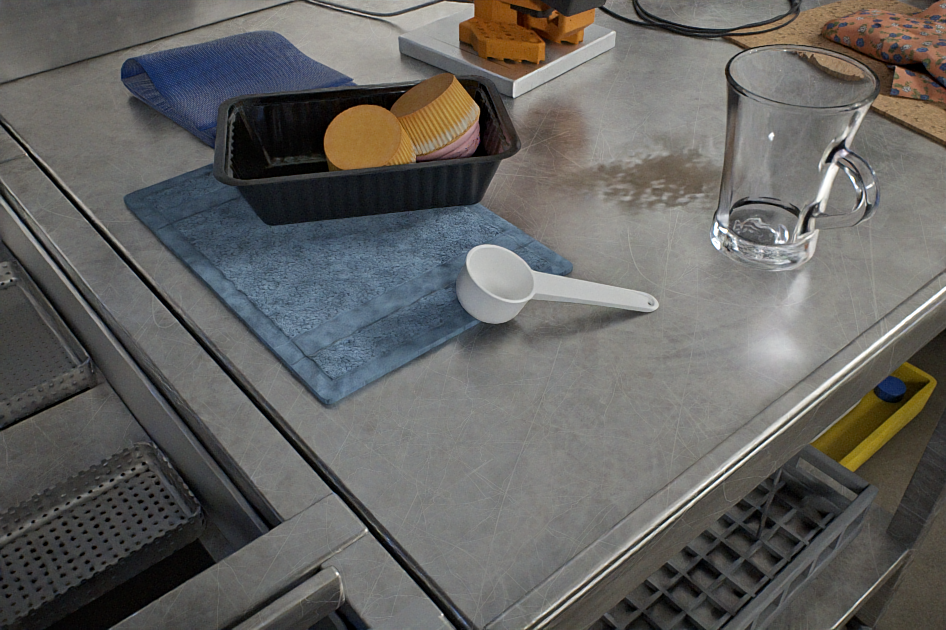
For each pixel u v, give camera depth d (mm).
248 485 448
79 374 624
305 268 571
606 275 569
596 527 419
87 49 825
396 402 484
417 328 524
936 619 1370
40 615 481
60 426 603
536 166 674
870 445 1556
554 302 548
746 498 1241
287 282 560
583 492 435
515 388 491
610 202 634
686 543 453
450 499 433
